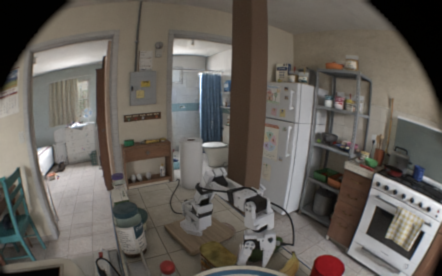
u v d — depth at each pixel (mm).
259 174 1256
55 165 4176
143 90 1727
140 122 1910
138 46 1594
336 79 2038
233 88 1145
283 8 1539
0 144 1140
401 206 1164
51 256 1522
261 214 422
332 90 2112
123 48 1531
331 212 2199
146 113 1894
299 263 553
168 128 2067
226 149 4015
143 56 1661
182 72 4593
